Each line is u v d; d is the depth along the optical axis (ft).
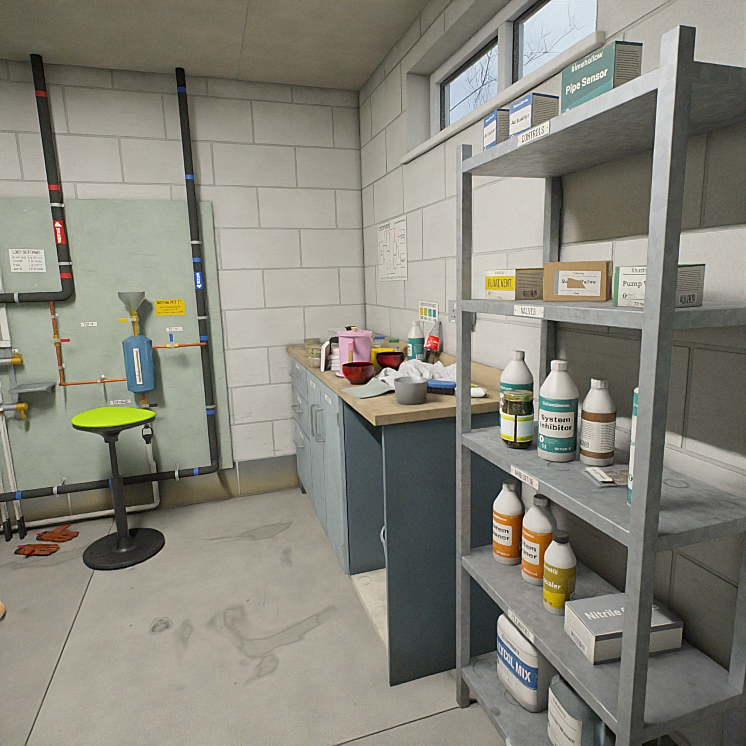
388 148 8.324
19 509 8.659
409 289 7.965
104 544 8.225
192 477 9.744
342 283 10.053
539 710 4.383
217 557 7.893
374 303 9.692
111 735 4.816
